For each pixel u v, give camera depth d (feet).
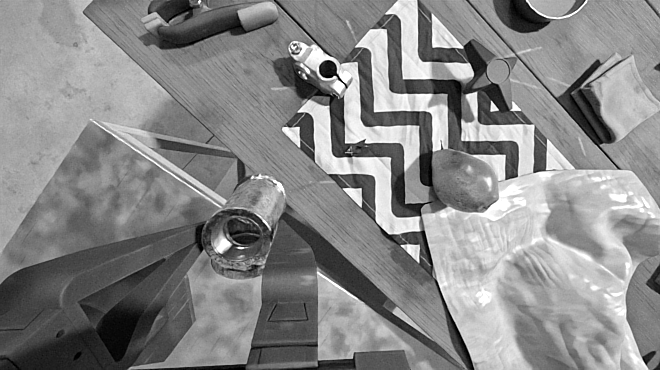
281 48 0.883
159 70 0.867
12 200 3.356
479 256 0.901
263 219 0.367
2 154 3.312
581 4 0.857
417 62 0.904
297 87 0.894
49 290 0.202
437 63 0.908
